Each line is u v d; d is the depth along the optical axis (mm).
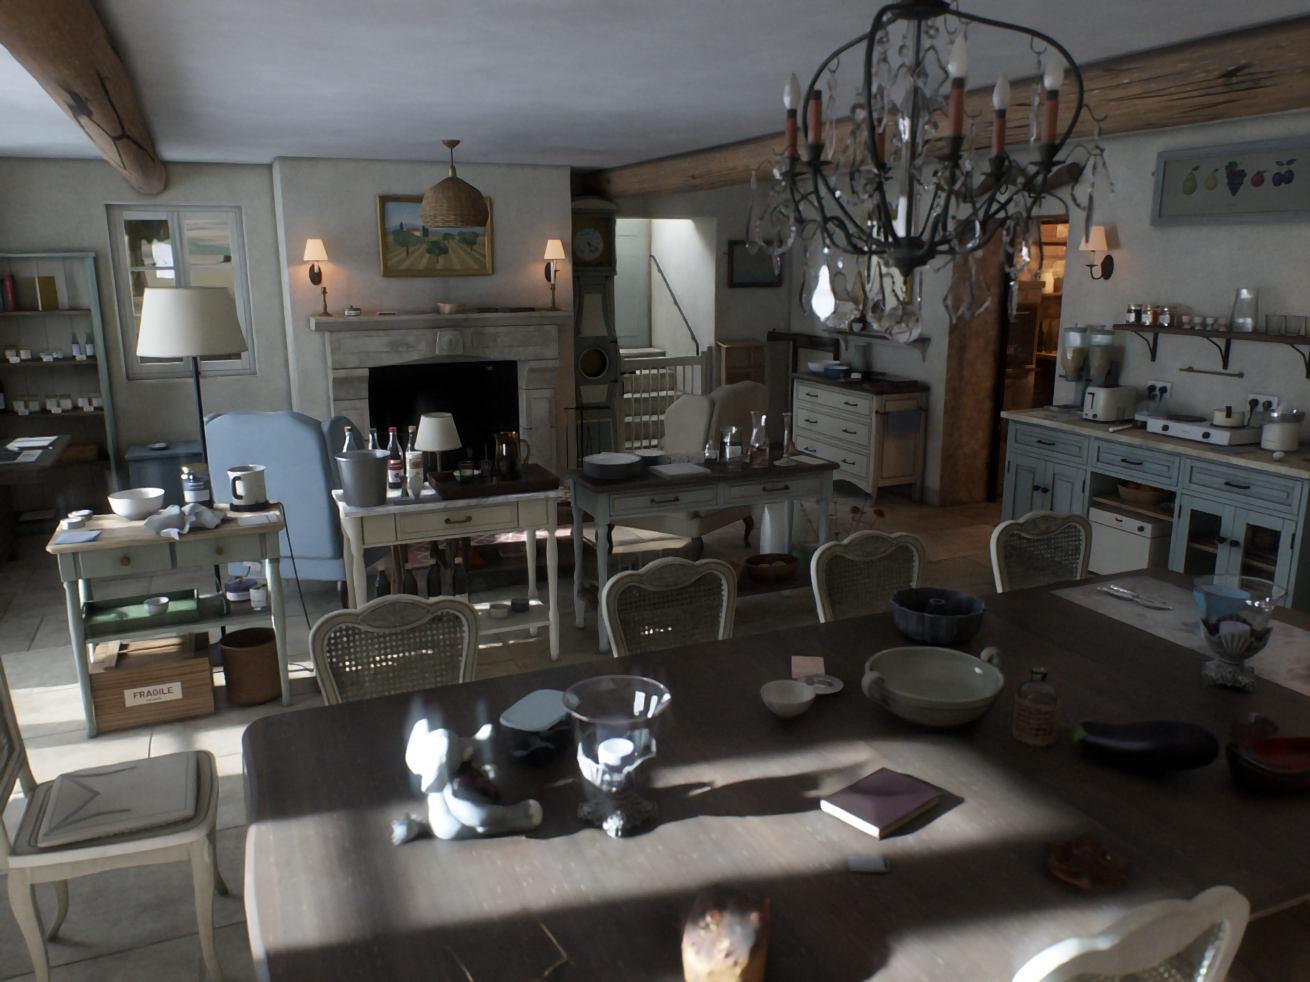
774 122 4924
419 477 4181
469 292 7148
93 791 2535
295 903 1672
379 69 3482
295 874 1750
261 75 3588
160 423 7130
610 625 2829
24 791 2597
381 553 5399
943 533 6630
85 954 2660
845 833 1868
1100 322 5811
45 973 2406
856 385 7365
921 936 1586
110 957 2649
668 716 2345
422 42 3044
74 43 2228
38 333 6713
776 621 5054
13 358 6453
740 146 5694
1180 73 3061
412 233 6906
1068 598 3131
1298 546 4348
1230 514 4630
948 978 1494
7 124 4885
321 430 4784
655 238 9655
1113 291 5707
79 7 2141
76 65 2394
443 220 5566
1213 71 2960
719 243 8536
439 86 3837
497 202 7094
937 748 2188
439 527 4213
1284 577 4418
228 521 3967
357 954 1549
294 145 5862
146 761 2692
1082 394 5915
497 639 4832
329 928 1609
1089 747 2132
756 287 8760
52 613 5208
